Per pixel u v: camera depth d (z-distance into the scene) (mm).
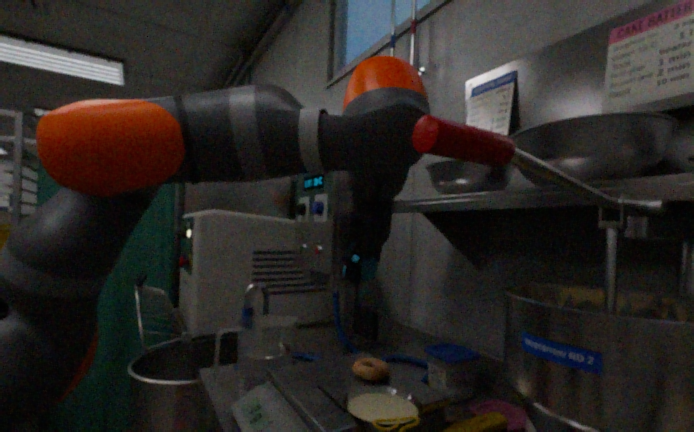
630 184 504
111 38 3243
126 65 3785
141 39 3243
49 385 566
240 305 1312
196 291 1236
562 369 352
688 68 637
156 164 445
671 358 305
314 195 1126
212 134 460
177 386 1214
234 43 3256
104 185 443
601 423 329
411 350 1263
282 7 2620
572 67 832
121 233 556
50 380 566
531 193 630
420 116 462
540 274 886
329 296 1503
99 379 1670
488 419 724
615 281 411
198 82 4166
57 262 487
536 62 908
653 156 578
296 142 470
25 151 1685
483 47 1056
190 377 1423
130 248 1742
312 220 1133
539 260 890
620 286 739
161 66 3780
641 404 313
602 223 420
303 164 492
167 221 1822
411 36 1260
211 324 1260
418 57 1305
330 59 1959
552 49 874
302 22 2278
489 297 1012
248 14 2807
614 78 739
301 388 747
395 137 459
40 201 1563
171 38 3207
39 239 480
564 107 845
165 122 439
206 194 1831
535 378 378
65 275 497
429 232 1228
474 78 1077
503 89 978
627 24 737
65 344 569
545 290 528
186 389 1227
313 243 1122
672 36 666
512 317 417
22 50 3350
